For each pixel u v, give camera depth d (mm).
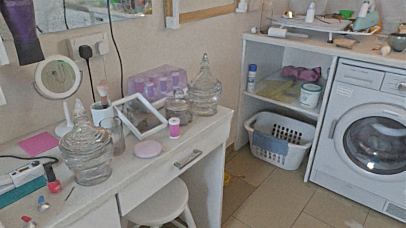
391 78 1373
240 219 1641
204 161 1307
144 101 1020
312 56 2190
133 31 1160
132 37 1165
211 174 1308
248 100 2108
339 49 1454
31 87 925
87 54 972
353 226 1591
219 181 1289
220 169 1254
